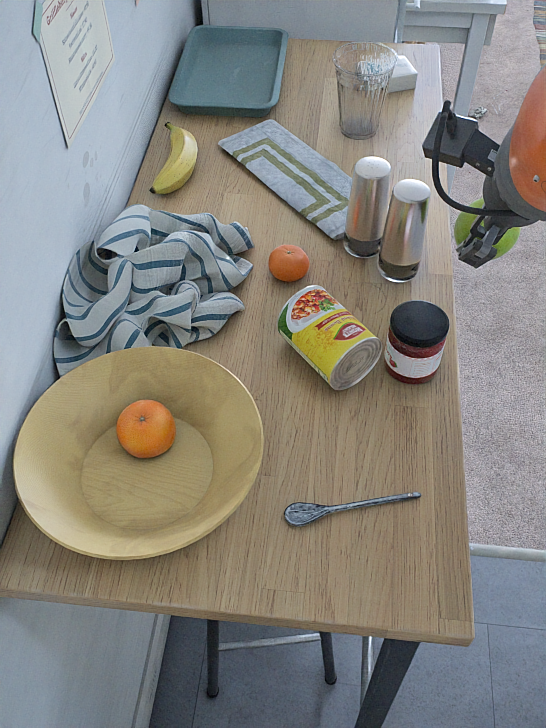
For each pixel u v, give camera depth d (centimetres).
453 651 152.9
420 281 95.0
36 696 86.2
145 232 91.3
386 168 88.8
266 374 85.7
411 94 122.7
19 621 79.4
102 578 70.3
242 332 89.8
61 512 70.6
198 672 150.7
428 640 68.1
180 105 116.4
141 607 69.6
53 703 92.3
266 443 79.7
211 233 97.0
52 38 75.5
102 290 92.1
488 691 147.9
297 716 145.3
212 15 139.0
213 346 88.4
